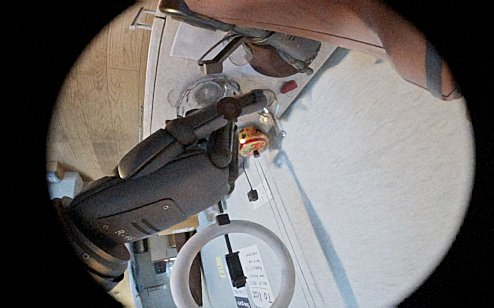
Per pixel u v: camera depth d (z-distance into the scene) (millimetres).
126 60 950
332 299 443
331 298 446
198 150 95
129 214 81
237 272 365
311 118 521
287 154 607
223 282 1112
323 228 483
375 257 362
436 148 279
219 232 401
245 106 103
